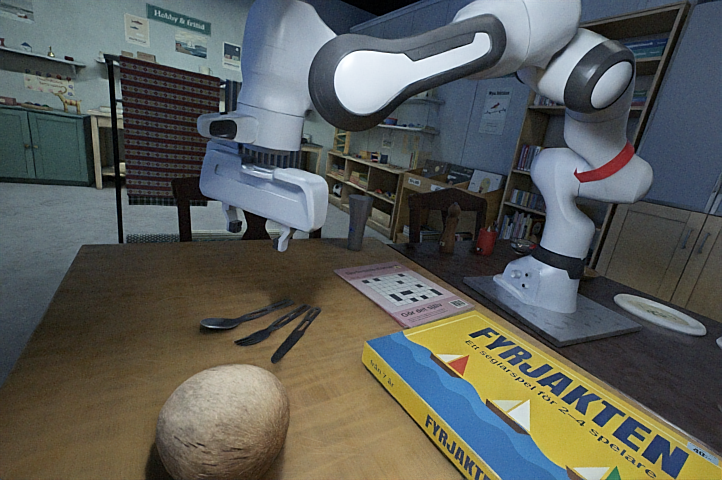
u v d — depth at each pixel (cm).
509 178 267.2
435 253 117.8
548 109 244.9
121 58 195.0
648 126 189.0
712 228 168.2
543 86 56.5
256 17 38.8
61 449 33.7
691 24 174.7
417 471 37.0
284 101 42.1
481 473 34.8
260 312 62.4
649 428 43.3
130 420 37.6
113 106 210.7
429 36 37.6
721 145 165.8
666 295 183.5
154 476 32.4
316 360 52.0
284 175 44.1
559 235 81.0
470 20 39.3
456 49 39.2
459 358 51.1
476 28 39.5
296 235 351.2
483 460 34.7
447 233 119.5
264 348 52.8
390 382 46.6
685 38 176.6
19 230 257.4
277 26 38.8
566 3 46.0
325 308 67.6
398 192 375.9
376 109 37.4
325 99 36.1
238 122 41.4
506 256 128.6
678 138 178.9
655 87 188.6
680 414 55.6
